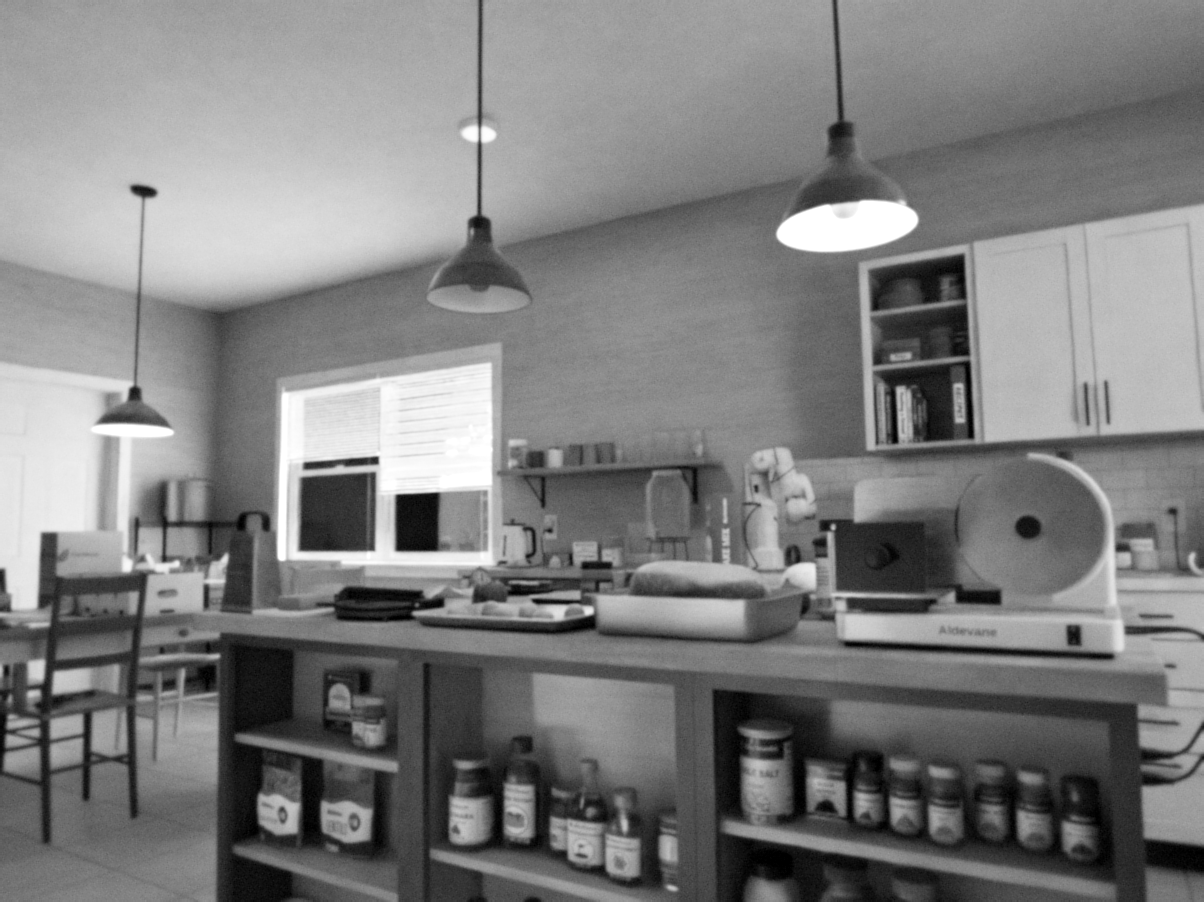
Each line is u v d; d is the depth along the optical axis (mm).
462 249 2016
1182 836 2477
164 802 3361
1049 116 3327
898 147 3602
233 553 1850
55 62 2843
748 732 1249
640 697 1519
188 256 4875
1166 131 3150
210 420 6007
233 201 4087
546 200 4147
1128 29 2731
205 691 5812
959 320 3478
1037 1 2587
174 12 2590
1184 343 2810
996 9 2630
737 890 1326
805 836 1184
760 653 1162
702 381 4087
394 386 5281
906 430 3315
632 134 3466
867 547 1144
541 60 2909
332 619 1658
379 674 1853
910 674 1059
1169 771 2513
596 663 1298
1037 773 1093
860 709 1318
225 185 3898
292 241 4662
